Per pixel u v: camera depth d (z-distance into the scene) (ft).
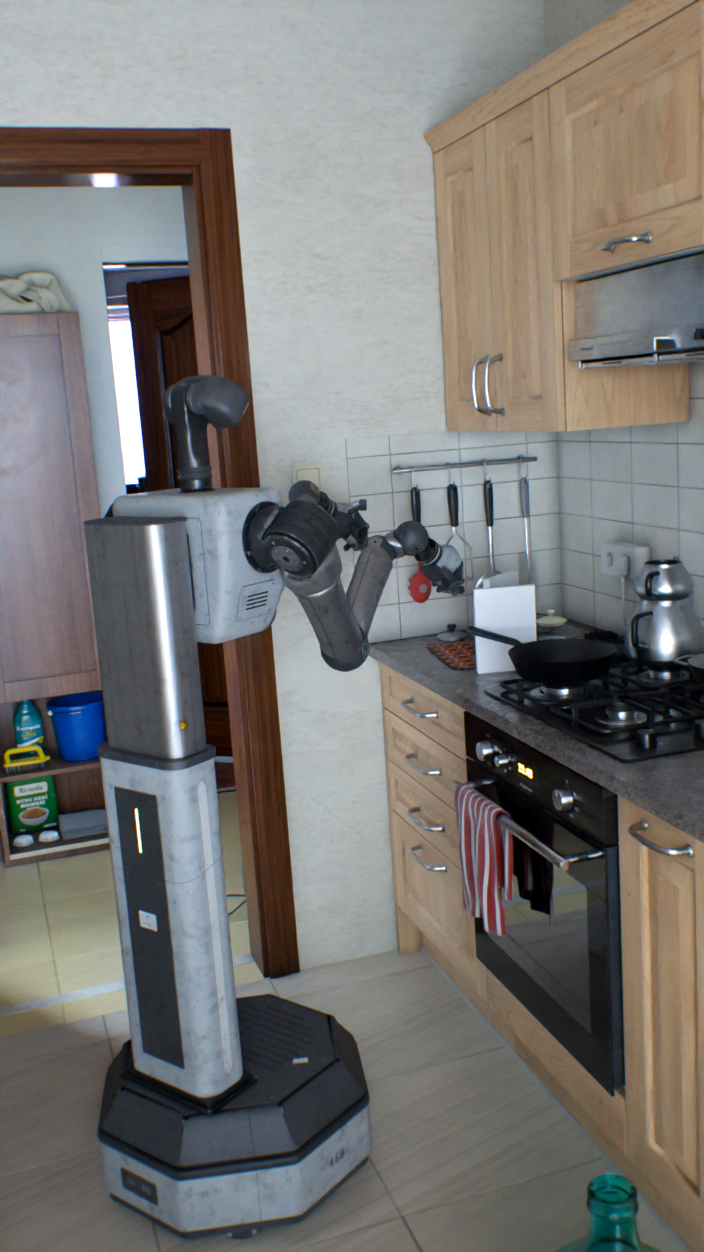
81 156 8.927
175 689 6.802
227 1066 7.283
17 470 12.873
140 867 7.135
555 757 7.061
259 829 10.275
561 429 8.317
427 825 9.695
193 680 6.901
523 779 7.575
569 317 8.194
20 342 12.673
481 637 8.903
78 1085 9.074
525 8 9.897
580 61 7.428
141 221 13.911
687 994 6.183
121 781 7.101
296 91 9.404
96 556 6.921
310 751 10.349
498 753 7.906
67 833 13.986
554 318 8.166
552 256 8.088
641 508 9.397
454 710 8.793
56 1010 10.251
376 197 9.748
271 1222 7.179
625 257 7.231
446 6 9.681
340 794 10.508
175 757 6.868
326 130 9.529
